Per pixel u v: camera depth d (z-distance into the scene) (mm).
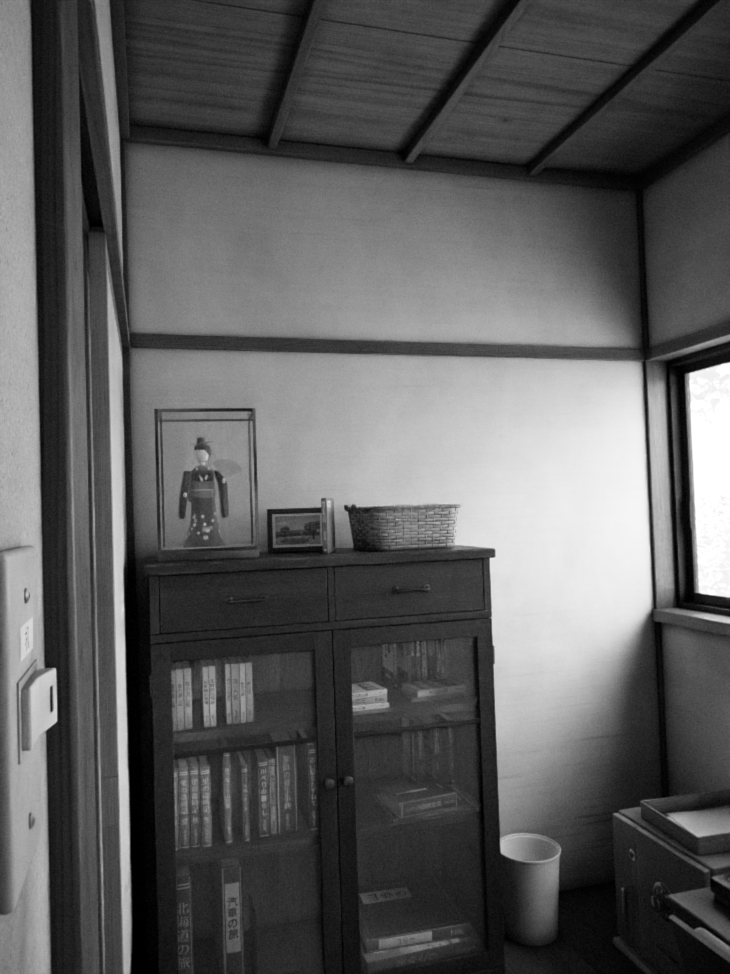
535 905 2348
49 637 411
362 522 2228
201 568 1946
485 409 2670
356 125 2399
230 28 1898
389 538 2178
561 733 2706
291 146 2480
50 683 321
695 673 2647
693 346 2606
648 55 2063
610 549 2789
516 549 2684
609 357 2802
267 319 2467
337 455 2516
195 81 2127
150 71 2069
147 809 2311
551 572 2718
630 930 2270
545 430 2732
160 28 1889
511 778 2647
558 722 2705
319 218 2528
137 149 2373
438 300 2636
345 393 2531
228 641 1974
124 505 2167
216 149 2432
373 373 2561
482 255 2688
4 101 327
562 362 2761
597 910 2551
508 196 2725
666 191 2732
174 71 2073
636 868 2237
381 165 2583
